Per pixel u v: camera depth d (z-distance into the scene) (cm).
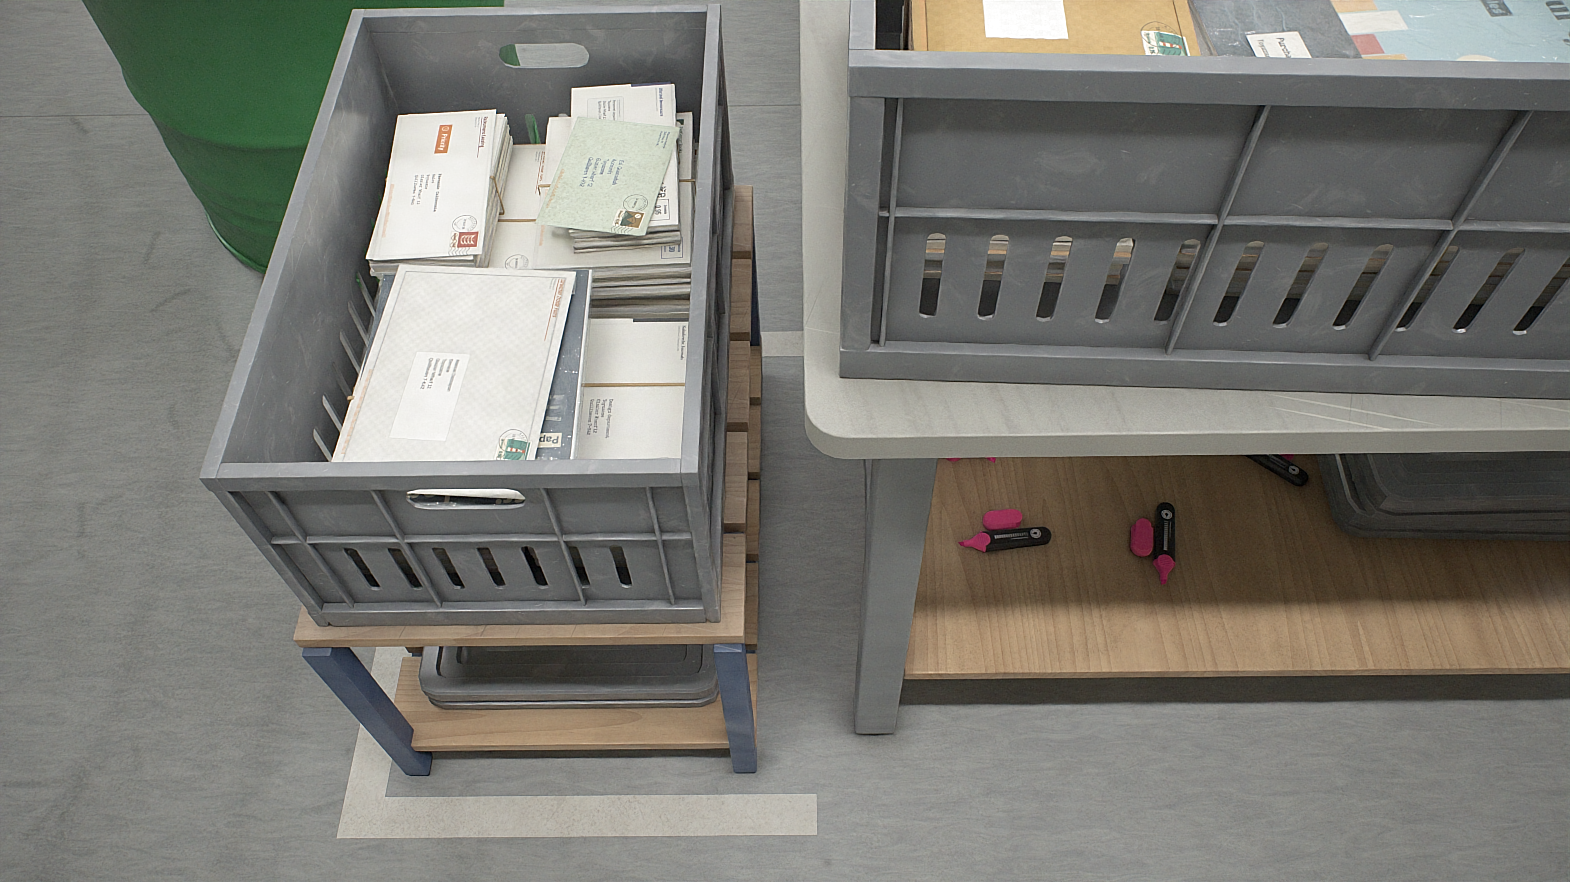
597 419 116.0
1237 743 150.1
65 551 168.6
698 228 108.9
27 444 179.2
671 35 129.5
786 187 207.5
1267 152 68.2
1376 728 150.9
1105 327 81.8
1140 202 71.9
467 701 142.7
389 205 124.8
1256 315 80.0
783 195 206.4
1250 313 79.8
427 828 145.7
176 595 164.3
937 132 68.2
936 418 84.3
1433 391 84.1
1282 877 140.8
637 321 123.0
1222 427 83.4
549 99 136.8
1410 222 71.6
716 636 116.4
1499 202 70.5
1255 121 65.9
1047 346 83.5
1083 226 73.8
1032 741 150.7
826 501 171.2
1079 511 145.4
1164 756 149.3
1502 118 65.4
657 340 121.5
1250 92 63.4
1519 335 80.3
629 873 142.3
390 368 111.1
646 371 119.3
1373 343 81.8
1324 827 144.0
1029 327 82.2
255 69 160.1
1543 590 138.4
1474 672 134.0
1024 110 66.6
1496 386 83.3
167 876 143.0
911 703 153.8
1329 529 143.4
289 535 104.3
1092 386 85.6
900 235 75.3
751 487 161.6
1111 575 140.4
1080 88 63.8
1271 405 84.4
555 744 141.8
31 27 236.4
